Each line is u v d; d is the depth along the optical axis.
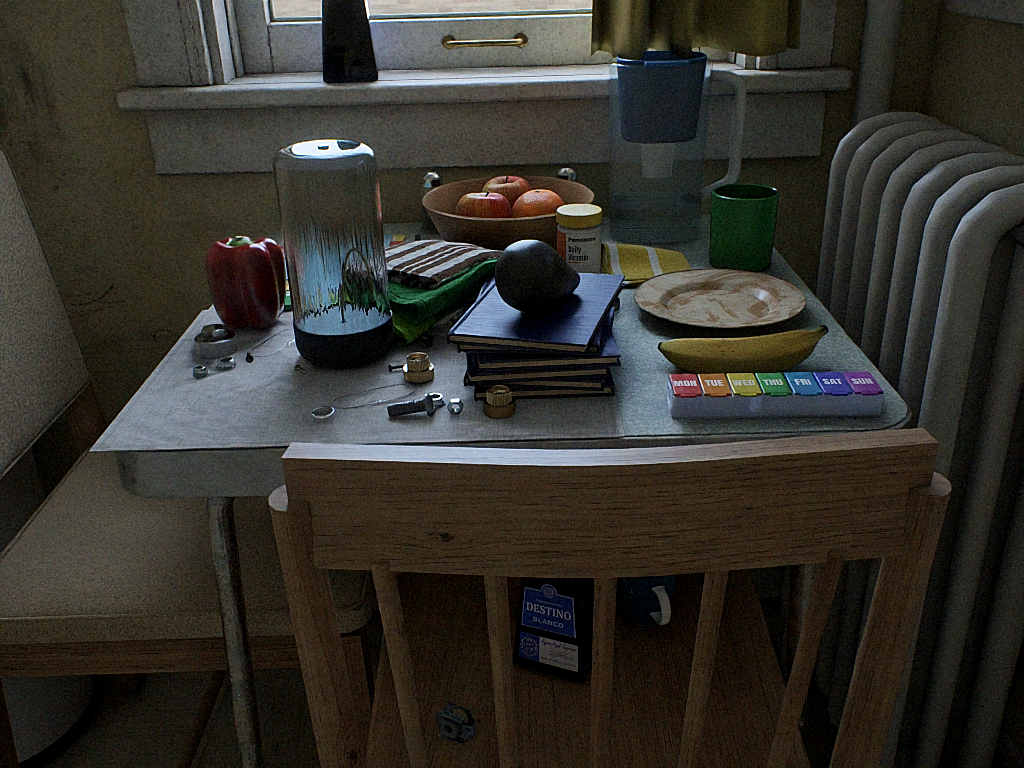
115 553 1.143
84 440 1.413
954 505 1.104
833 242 1.289
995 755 1.239
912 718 1.244
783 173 1.470
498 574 0.565
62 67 1.395
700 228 1.384
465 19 1.461
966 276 0.918
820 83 1.365
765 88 1.368
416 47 1.477
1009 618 1.095
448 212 1.331
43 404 1.248
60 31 1.374
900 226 1.040
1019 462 1.076
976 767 1.193
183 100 1.368
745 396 0.834
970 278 0.918
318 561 0.575
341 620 1.057
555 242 1.231
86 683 1.560
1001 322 0.957
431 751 0.897
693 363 0.925
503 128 1.419
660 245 1.315
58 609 1.067
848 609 1.253
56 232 1.500
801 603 0.971
